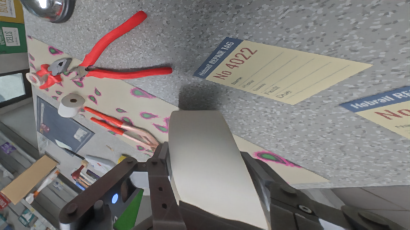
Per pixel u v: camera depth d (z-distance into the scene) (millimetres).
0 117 2058
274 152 156
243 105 145
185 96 172
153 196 57
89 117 316
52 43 238
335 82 104
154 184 64
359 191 883
